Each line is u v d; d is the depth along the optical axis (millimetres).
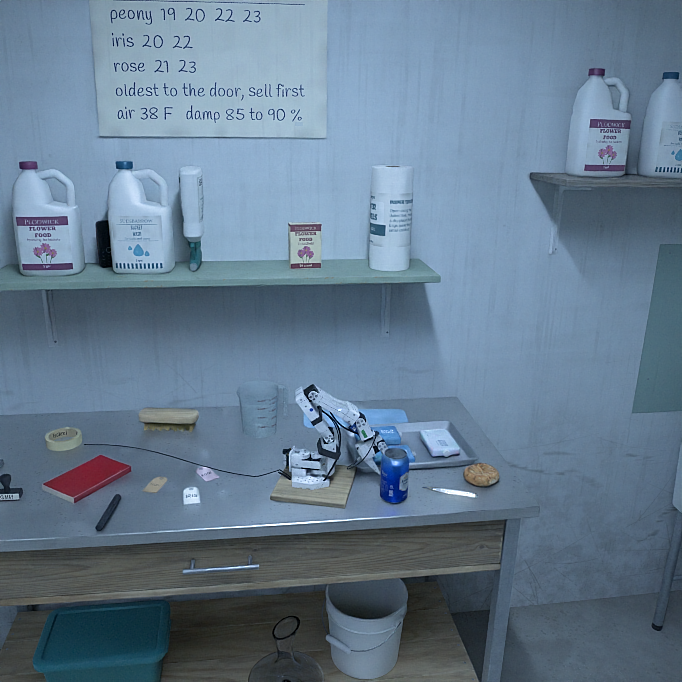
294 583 1561
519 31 1841
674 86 1815
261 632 2094
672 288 2163
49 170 1671
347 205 1931
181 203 1737
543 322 2140
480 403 2202
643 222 2077
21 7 1653
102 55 1711
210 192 1866
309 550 1537
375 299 2035
